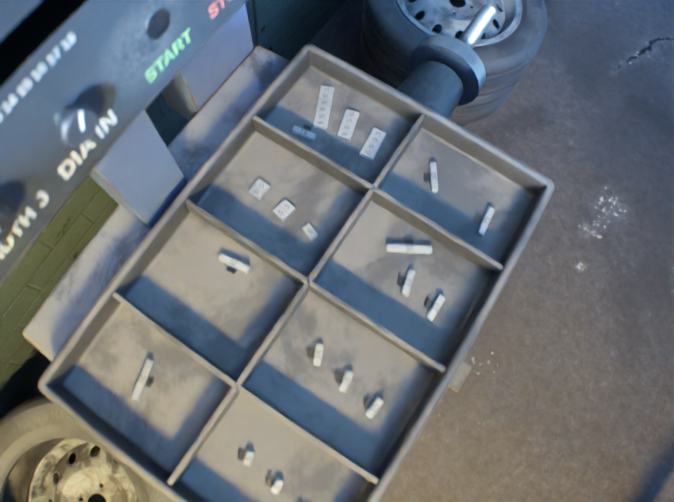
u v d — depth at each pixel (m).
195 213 0.611
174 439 0.537
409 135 0.624
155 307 0.583
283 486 0.524
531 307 1.477
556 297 1.488
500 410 1.380
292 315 0.579
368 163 0.648
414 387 0.561
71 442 1.213
